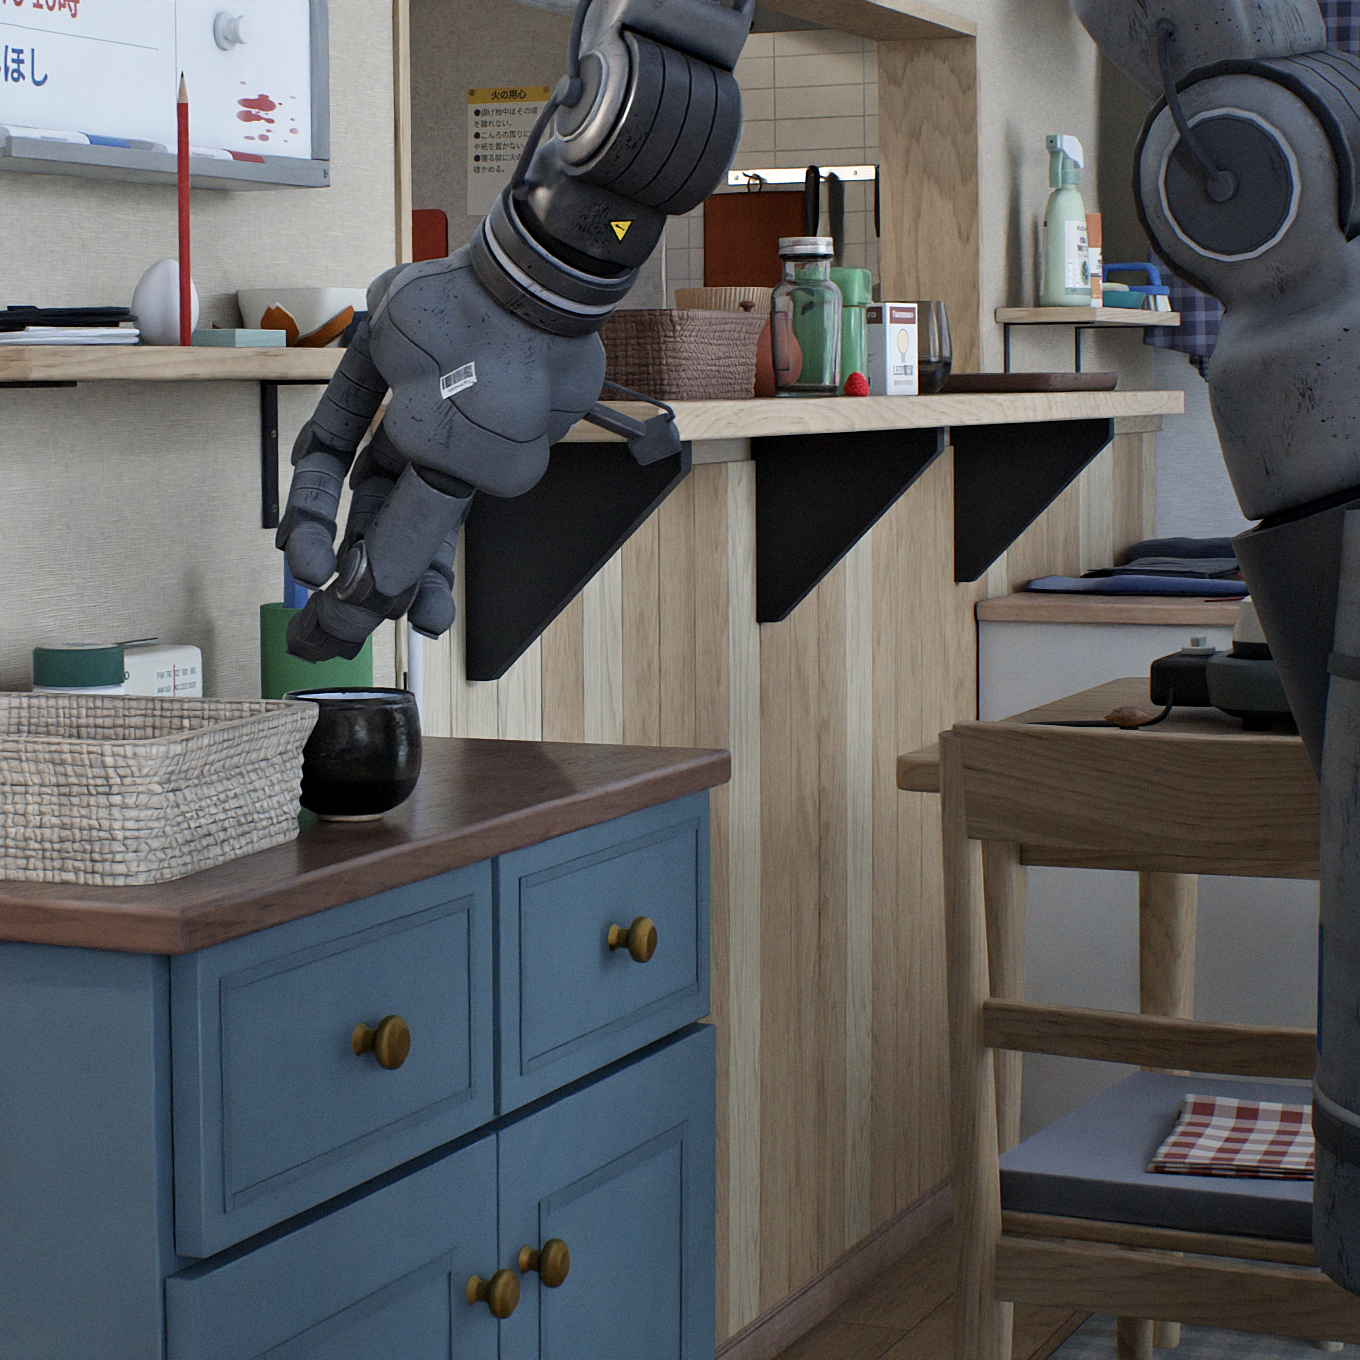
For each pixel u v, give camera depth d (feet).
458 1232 6.087
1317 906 12.355
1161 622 12.558
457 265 5.463
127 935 5.168
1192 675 9.602
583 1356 6.631
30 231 6.842
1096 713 9.927
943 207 13.005
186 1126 5.237
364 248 8.209
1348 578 5.278
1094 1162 7.716
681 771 6.999
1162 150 5.492
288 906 5.429
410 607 5.710
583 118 5.165
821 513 10.576
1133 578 13.145
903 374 10.480
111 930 5.182
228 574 7.613
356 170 8.165
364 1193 5.774
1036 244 13.773
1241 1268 7.267
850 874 11.607
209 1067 5.243
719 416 8.207
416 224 15.686
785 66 16.485
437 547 5.587
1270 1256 7.298
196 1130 5.229
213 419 7.542
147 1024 5.206
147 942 5.151
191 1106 5.231
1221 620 12.444
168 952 5.138
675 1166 7.068
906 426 9.584
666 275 16.855
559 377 5.496
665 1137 6.998
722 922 10.466
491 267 5.369
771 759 10.854
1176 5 5.467
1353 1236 5.270
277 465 7.785
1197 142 5.427
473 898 6.113
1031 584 13.412
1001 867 8.839
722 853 10.456
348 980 5.674
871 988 11.846
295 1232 5.513
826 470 10.561
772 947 10.893
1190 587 13.001
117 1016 5.232
